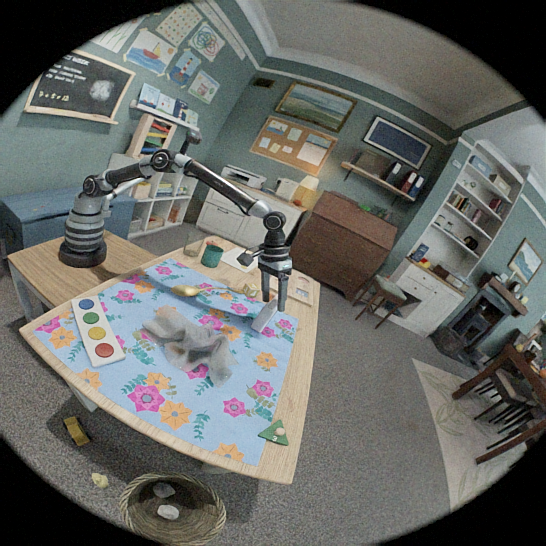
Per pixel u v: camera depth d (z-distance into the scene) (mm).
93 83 607
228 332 531
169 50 787
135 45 562
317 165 2236
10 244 617
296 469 599
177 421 279
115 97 833
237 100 2025
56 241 580
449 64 710
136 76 814
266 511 393
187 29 679
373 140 1956
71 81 475
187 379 365
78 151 919
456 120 1459
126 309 443
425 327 2265
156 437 238
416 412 1092
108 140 1082
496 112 818
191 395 337
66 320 329
